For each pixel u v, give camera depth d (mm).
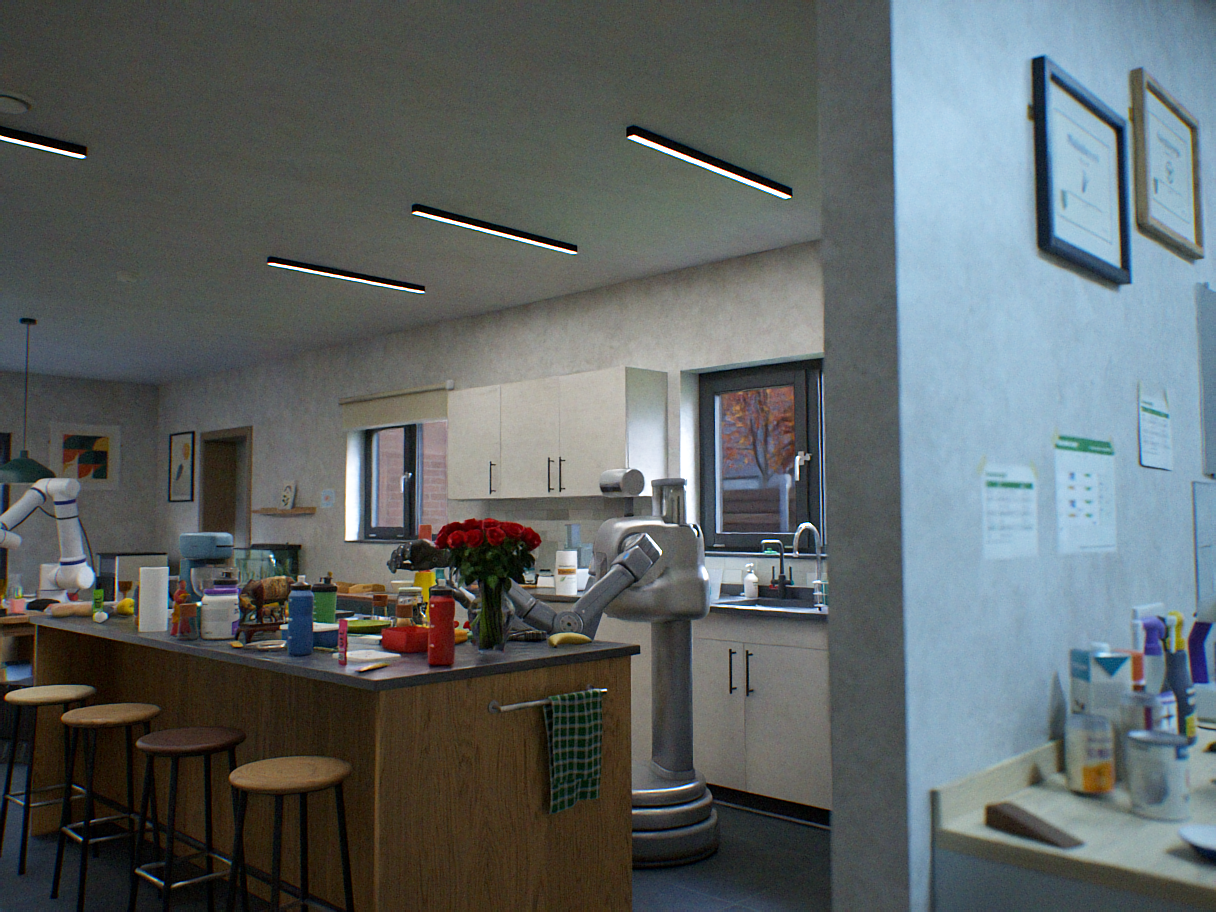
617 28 2965
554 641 3245
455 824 2780
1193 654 2163
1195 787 1615
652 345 5954
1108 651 1692
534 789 2986
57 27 2946
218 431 9670
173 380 10332
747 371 5682
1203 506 2424
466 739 2819
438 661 2846
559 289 6318
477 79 3304
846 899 1440
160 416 10612
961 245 1572
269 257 5505
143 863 4010
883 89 1451
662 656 4219
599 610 3811
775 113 3590
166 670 4250
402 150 3935
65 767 4255
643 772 4267
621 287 6144
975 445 1575
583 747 3034
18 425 9710
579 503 6309
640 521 4154
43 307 6792
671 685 4163
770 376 5556
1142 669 1755
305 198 4517
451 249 5376
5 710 5686
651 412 5751
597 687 3189
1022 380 1714
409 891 2666
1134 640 2044
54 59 3150
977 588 1558
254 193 4445
